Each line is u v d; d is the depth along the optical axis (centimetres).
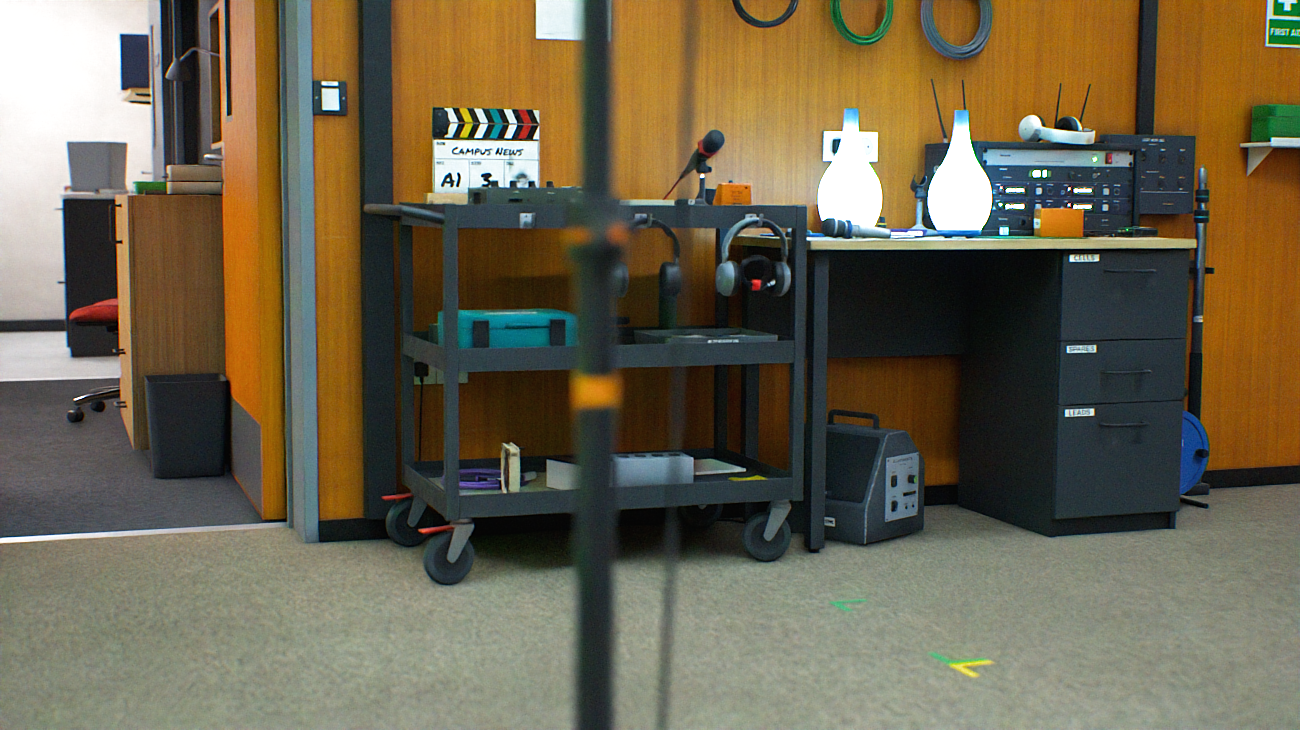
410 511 443.6
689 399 482.0
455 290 393.5
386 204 412.6
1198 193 523.2
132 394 568.8
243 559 429.3
